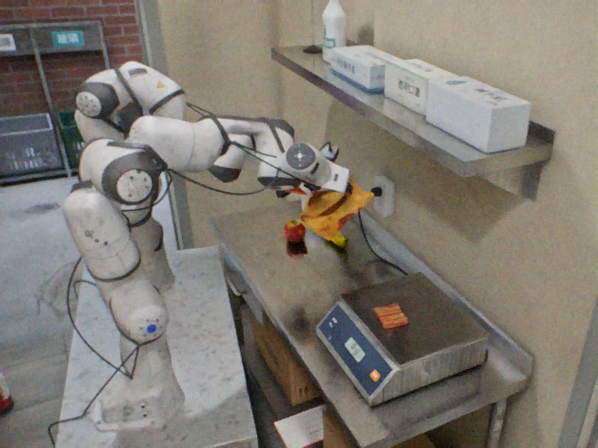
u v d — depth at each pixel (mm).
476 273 1657
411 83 1421
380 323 1521
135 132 1244
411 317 1548
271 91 2634
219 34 2410
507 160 1236
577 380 1386
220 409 1577
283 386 2234
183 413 1559
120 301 1342
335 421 1919
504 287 1560
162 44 2313
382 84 1573
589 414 1408
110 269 1290
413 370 1427
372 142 2009
